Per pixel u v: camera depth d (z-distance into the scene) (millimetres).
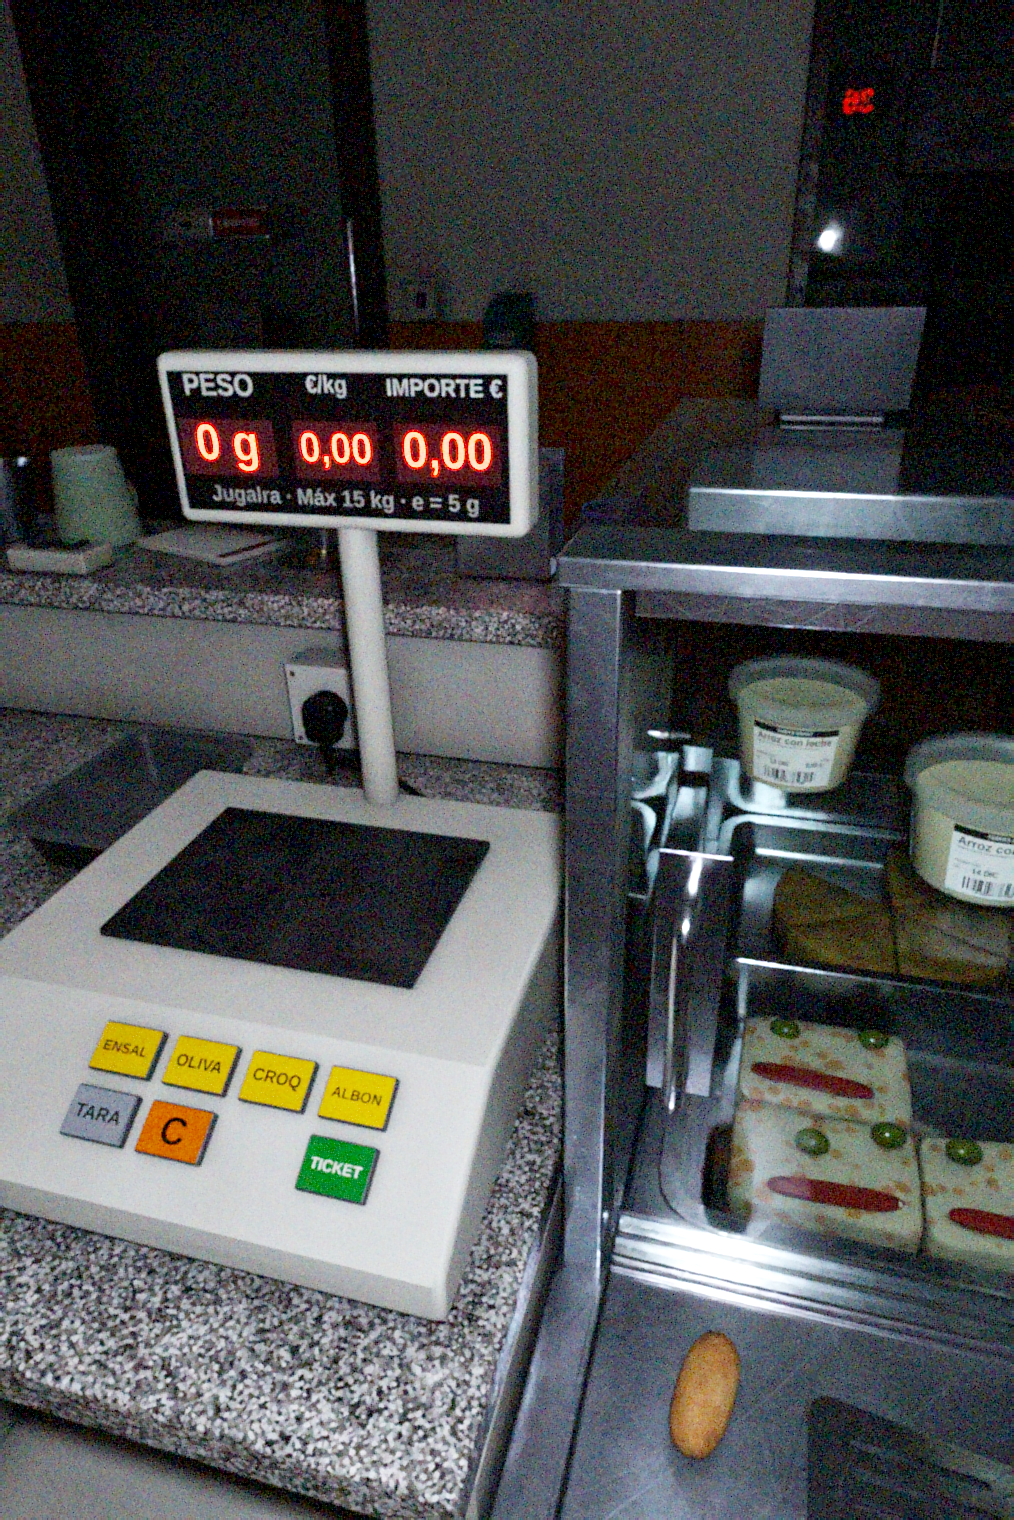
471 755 983
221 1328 469
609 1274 555
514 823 697
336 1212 464
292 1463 420
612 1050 497
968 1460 459
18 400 3106
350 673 918
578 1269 555
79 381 3019
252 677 1012
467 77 2382
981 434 2471
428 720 978
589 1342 520
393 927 583
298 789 748
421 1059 497
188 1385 445
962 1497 445
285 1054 509
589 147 2380
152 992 545
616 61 2287
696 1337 521
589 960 456
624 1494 456
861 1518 430
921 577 339
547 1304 539
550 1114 580
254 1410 435
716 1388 472
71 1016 540
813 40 2206
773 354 580
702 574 358
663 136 2329
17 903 782
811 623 362
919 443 2518
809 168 2316
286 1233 462
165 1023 529
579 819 423
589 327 2558
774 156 2289
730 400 2546
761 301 2431
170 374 609
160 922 592
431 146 2471
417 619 874
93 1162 495
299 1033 514
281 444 610
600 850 427
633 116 2327
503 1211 523
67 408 3072
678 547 376
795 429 2582
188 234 2731
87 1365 454
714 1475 463
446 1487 407
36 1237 514
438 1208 458
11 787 954
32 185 2789
